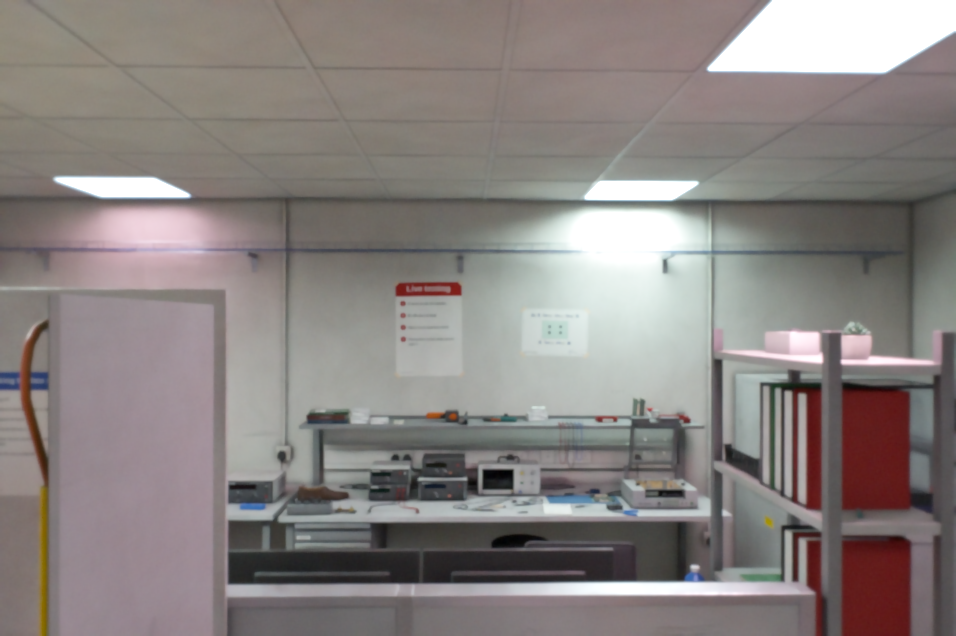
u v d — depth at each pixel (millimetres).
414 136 3162
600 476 4800
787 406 2143
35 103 2700
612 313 4803
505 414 4583
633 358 4805
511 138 3194
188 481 1602
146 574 1391
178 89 2534
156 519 1436
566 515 3993
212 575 1756
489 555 2127
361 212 4770
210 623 1743
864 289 4836
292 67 2313
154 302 1424
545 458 4735
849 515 1960
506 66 2291
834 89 2517
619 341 4803
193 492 1632
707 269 4815
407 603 1850
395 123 2957
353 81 2444
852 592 2022
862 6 1860
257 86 2500
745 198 4713
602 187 4344
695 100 2644
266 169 3854
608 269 4802
